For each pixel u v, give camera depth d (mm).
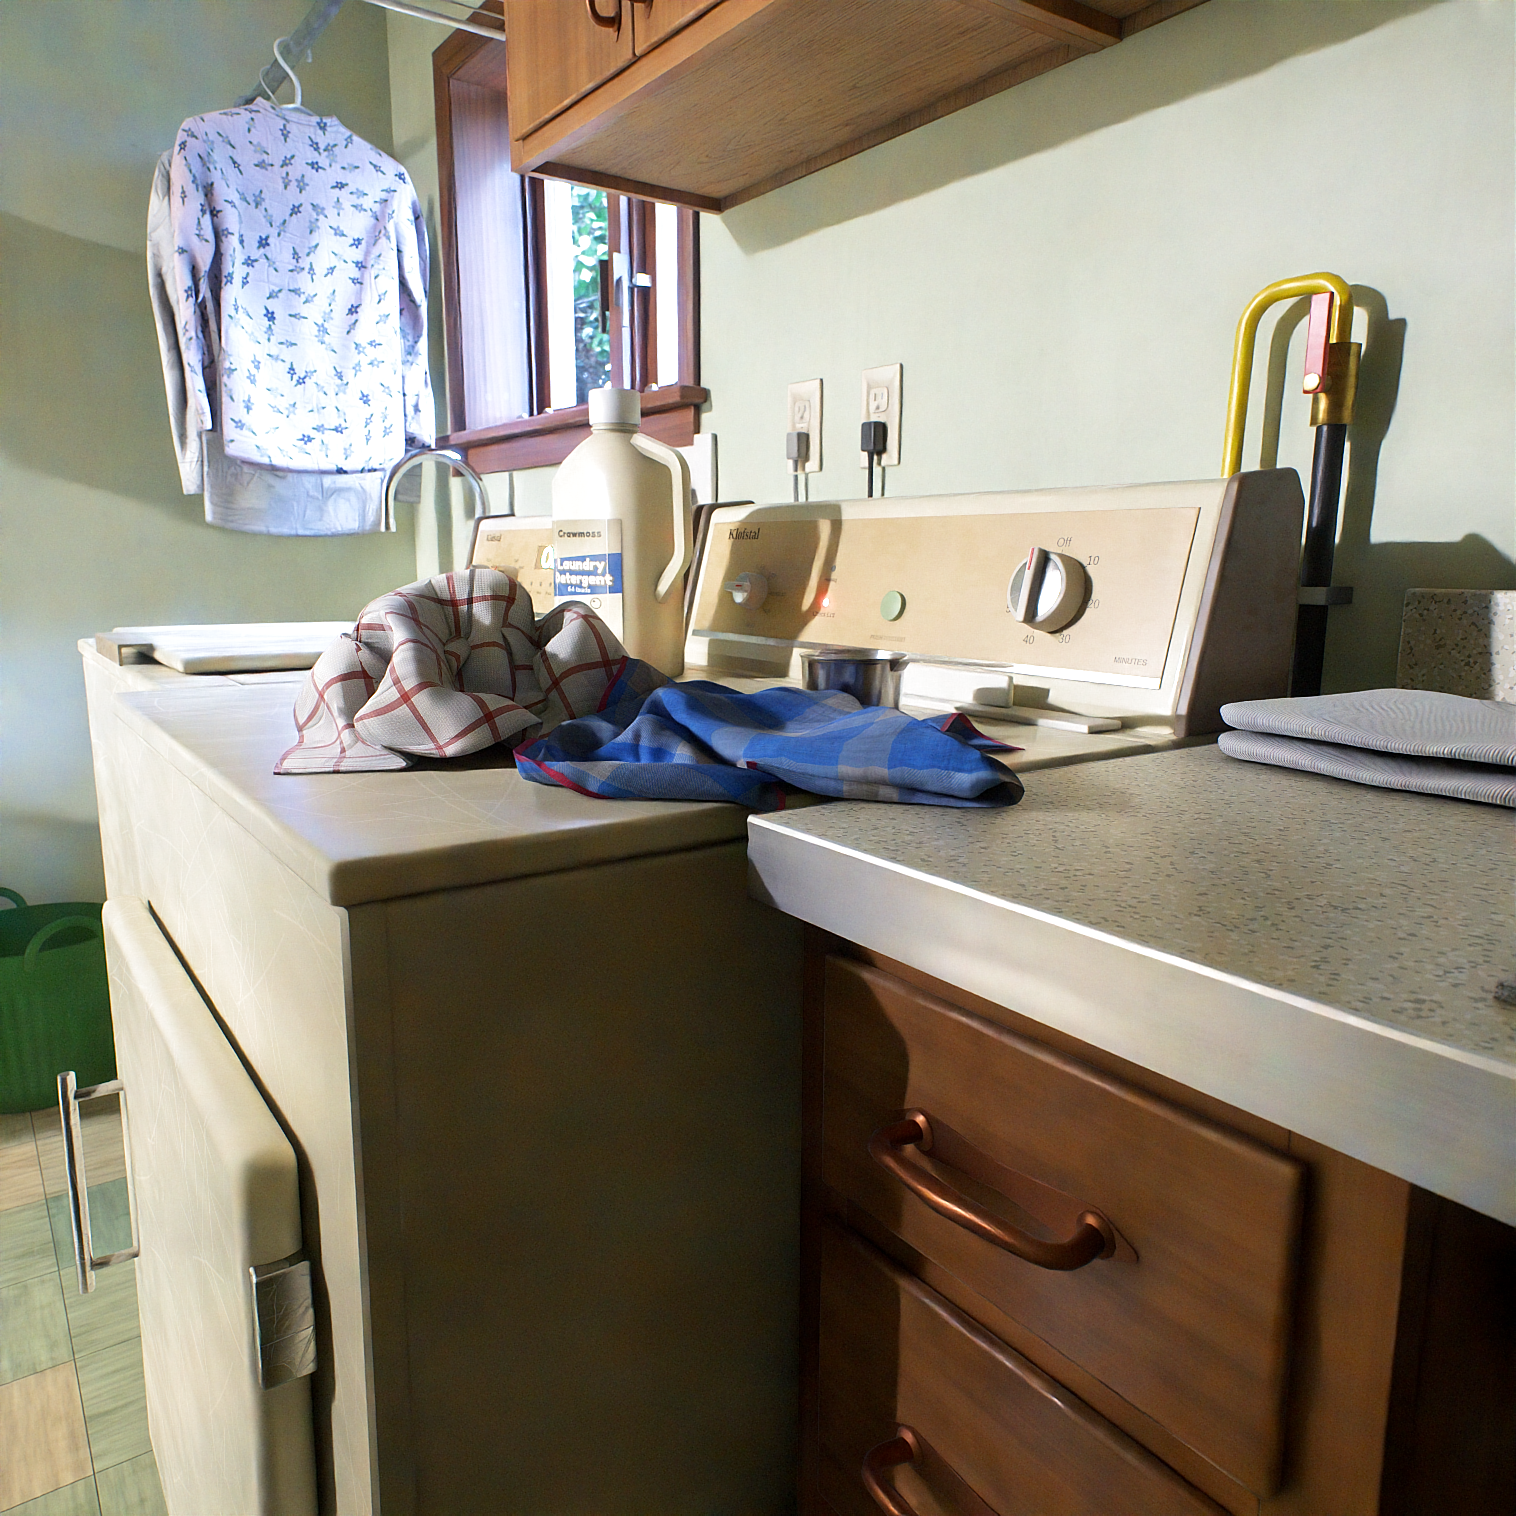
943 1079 498
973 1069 482
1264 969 358
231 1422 623
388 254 2246
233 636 1402
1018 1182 466
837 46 1111
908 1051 515
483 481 2234
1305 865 477
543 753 638
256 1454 577
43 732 2371
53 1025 2148
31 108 2214
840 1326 579
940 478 1309
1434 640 877
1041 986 414
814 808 577
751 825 556
